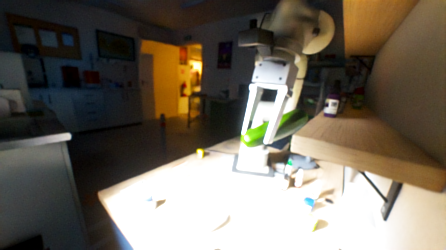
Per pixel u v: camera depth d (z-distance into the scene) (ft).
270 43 0.844
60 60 9.769
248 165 2.215
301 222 1.584
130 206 1.633
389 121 1.036
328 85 7.705
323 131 0.708
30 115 3.092
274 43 0.915
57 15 9.245
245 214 1.650
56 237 2.574
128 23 12.309
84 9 10.130
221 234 1.406
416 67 0.806
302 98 8.667
